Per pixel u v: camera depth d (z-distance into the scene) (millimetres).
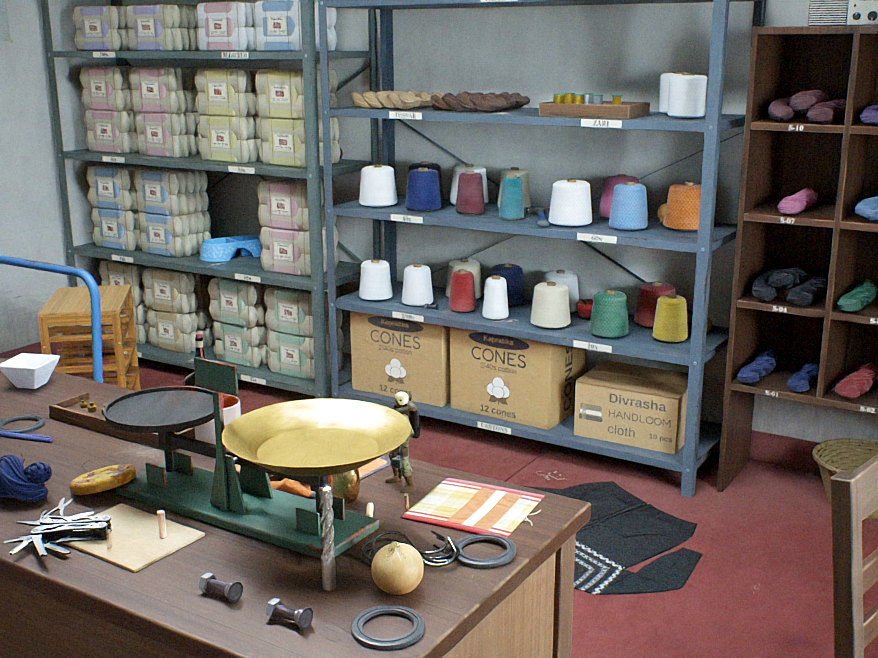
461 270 4132
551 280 4060
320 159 4381
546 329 3889
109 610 1282
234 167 4445
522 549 1411
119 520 1490
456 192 4192
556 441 3903
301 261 4488
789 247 3710
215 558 1389
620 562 3192
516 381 4001
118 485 1561
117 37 4771
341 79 4607
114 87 4837
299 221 4432
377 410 1498
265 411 1493
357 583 1324
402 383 4301
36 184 5025
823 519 3490
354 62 4549
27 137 4945
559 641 1565
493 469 3907
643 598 2999
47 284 5162
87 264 5356
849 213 3369
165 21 4570
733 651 2737
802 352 3774
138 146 4864
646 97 3882
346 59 4568
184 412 1554
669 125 3382
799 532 3398
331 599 1286
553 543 1450
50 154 5068
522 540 1436
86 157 4937
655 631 2831
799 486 3749
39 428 1857
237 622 1235
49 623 1415
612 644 2770
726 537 3365
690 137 3828
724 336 3790
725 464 3683
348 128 4651
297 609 1263
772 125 3303
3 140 4837
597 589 3036
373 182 4155
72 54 4820
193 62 5054
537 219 3911
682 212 3610
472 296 4114
